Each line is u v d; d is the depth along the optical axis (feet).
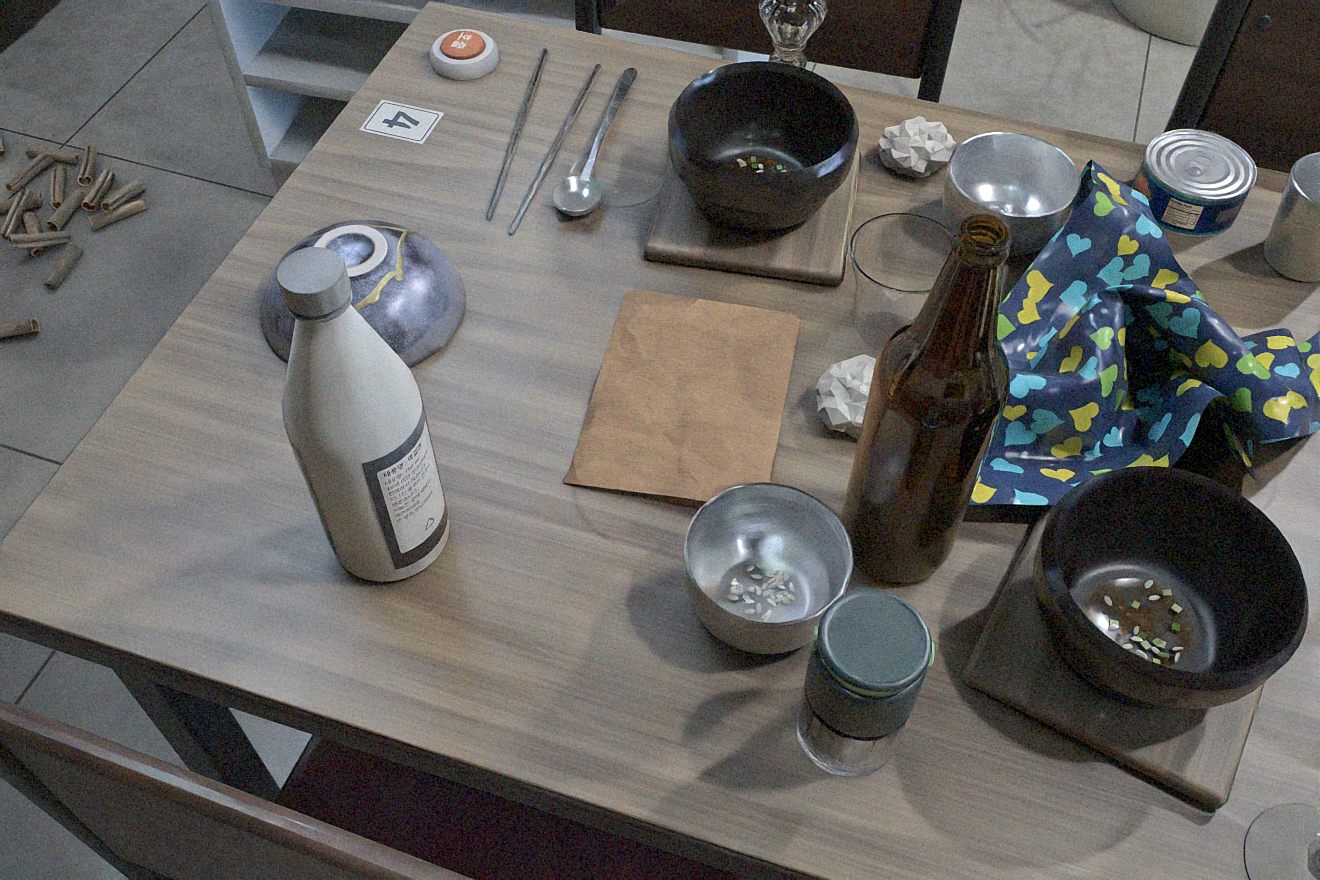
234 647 2.391
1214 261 3.091
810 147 3.167
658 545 2.547
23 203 6.528
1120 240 2.895
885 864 2.140
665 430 2.709
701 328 2.895
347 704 2.319
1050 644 2.360
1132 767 2.246
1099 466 2.661
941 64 3.750
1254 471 2.588
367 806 3.061
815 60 3.876
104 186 6.705
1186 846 2.164
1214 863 2.146
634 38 5.217
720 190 2.882
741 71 3.098
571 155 3.326
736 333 2.888
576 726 2.295
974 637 2.420
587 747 2.269
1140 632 2.338
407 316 2.799
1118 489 2.331
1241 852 2.159
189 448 2.694
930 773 2.244
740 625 2.248
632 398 2.762
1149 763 2.215
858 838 2.168
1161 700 2.107
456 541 2.549
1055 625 2.182
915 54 3.767
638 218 3.171
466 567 2.510
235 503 2.603
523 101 3.472
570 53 3.616
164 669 2.372
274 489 2.627
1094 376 2.582
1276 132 3.422
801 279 3.017
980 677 2.318
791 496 2.431
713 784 2.227
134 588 2.472
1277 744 2.285
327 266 1.942
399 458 2.196
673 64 3.587
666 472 2.638
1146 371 2.836
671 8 3.866
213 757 3.191
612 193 3.231
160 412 2.756
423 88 3.505
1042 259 2.899
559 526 2.574
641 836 2.224
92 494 2.615
